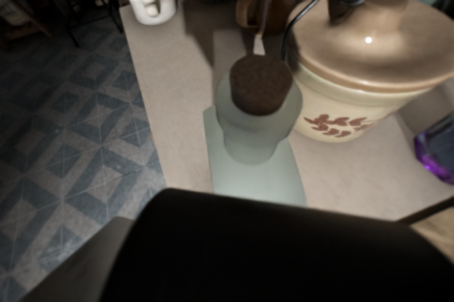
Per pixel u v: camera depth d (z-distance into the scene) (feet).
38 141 4.307
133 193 3.446
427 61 0.486
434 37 0.526
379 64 0.505
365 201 0.640
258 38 1.126
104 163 3.824
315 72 0.536
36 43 6.442
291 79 0.195
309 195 0.669
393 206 0.624
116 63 5.378
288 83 0.192
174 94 0.983
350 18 0.542
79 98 4.849
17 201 3.637
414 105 0.794
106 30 6.317
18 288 2.927
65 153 4.056
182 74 1.049
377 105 0.528
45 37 6.569
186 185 0.739
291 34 0.593
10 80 5.575
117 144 4.016
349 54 0.538
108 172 3.714
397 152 0.707
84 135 4.237
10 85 5.456
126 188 3.508
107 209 3.355
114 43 5.883
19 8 5.740
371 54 0.526
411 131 0.741
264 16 1.028
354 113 0.578
